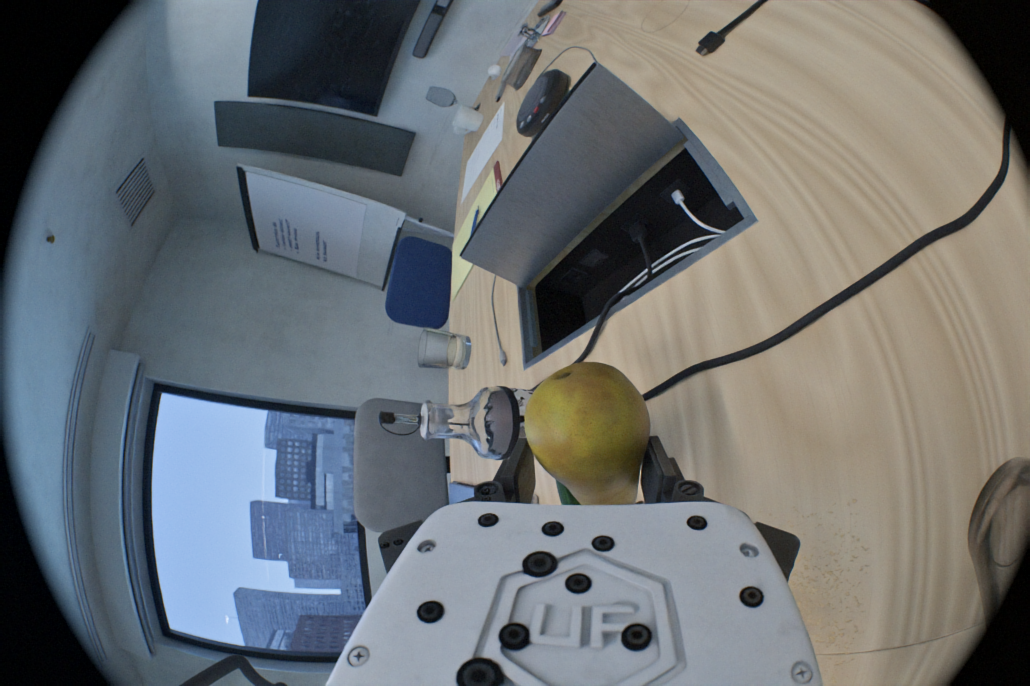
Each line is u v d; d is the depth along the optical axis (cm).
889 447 7.9
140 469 69.6
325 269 170.9
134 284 78.7
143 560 48.6
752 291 16.3
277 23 44.0
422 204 171.1
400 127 119.4
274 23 43.2
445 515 8.0
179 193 96.0
